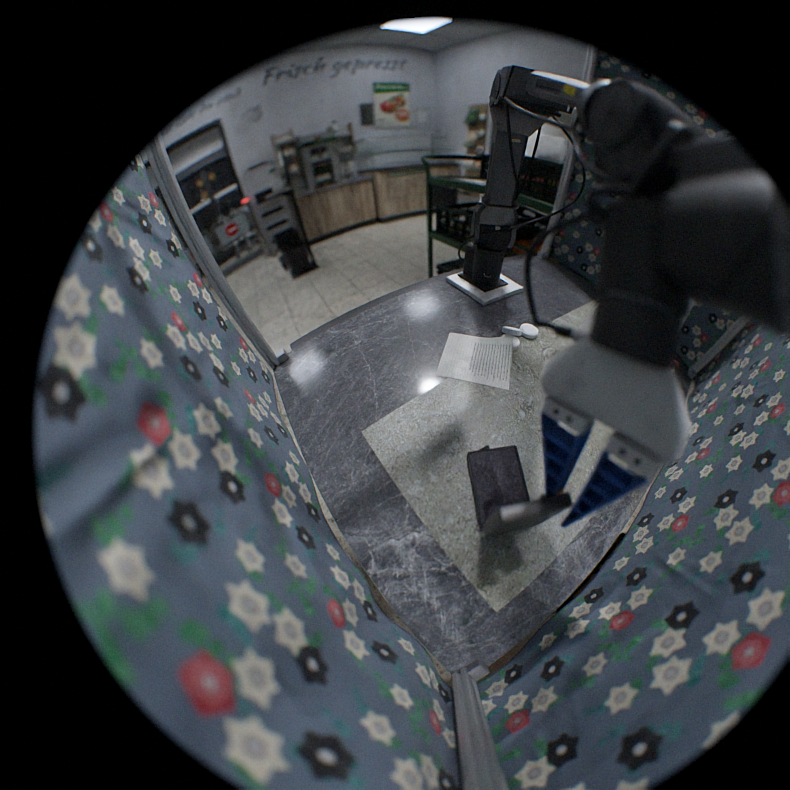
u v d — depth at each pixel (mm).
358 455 299
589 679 93
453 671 184
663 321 73
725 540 91
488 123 1332
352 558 856
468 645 200
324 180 1761
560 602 220
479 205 301
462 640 203
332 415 325
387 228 2440
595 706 66
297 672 64
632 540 228
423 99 1209
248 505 130
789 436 59
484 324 415
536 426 321
